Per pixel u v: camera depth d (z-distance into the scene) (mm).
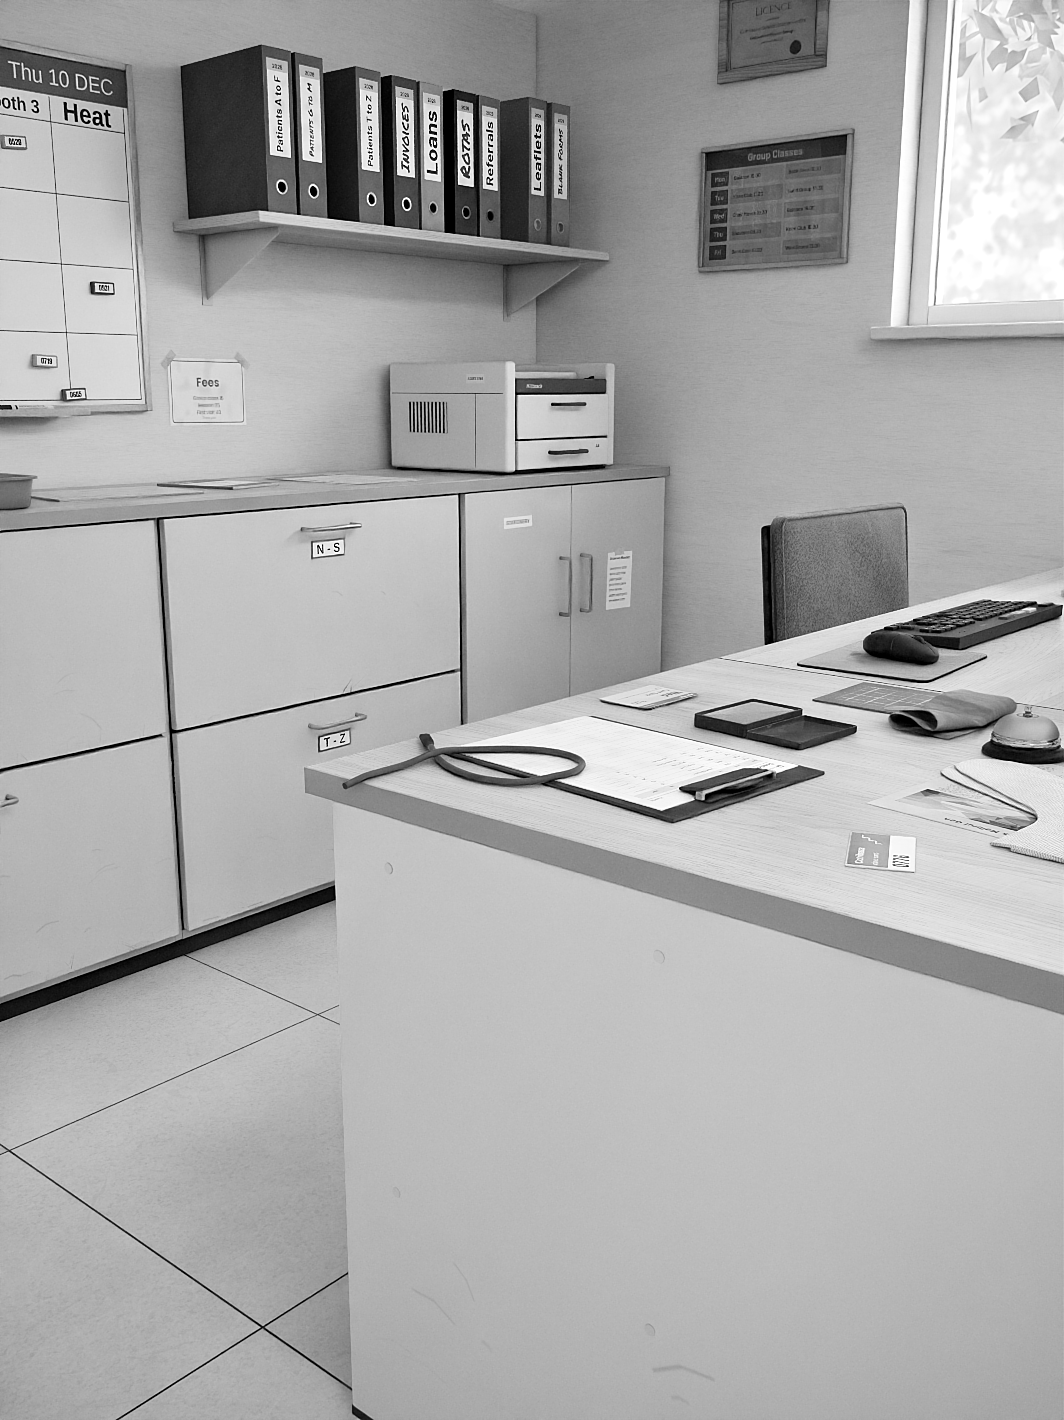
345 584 2848
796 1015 1031
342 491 2795
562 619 3413
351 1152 1432
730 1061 1080
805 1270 1068
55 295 2772
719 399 3551
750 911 1042
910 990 964
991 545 3144
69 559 2359
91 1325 1657
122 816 2519
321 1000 2535
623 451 3780
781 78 3284
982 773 1326
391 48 3353
